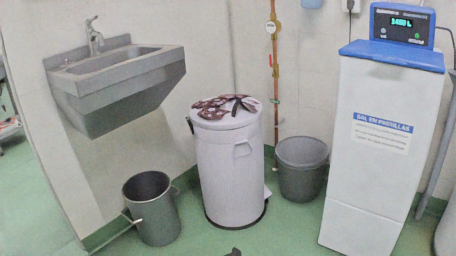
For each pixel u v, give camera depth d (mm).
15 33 765
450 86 956
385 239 913
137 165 1341
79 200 1118
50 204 1532
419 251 1011
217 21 1538
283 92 1573
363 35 1150
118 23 1087
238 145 1118
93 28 945
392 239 891
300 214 1364
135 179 1283
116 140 1218
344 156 917
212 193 1255
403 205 820
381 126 787
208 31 1505
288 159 1572
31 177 1811
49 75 861
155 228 1185
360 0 1062
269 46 1511
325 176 1595
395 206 843
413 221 1178
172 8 1281
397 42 848
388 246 913
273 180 1637
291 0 1311
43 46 864
